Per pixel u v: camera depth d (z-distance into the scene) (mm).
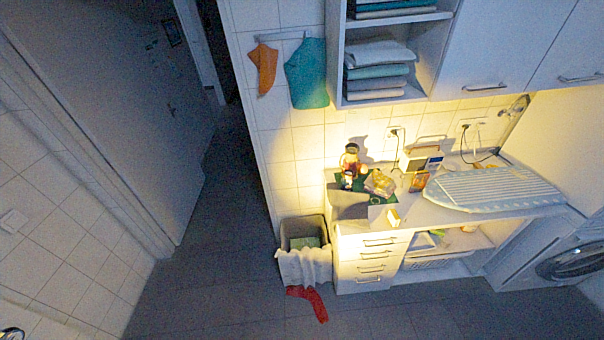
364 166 1396
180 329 1615
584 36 801
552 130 1177
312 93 1141
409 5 744
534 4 724
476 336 1466
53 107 1179
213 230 2273
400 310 1607
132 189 1657
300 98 1143
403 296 1676
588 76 901
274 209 1743
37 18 1124
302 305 1676
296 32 985
